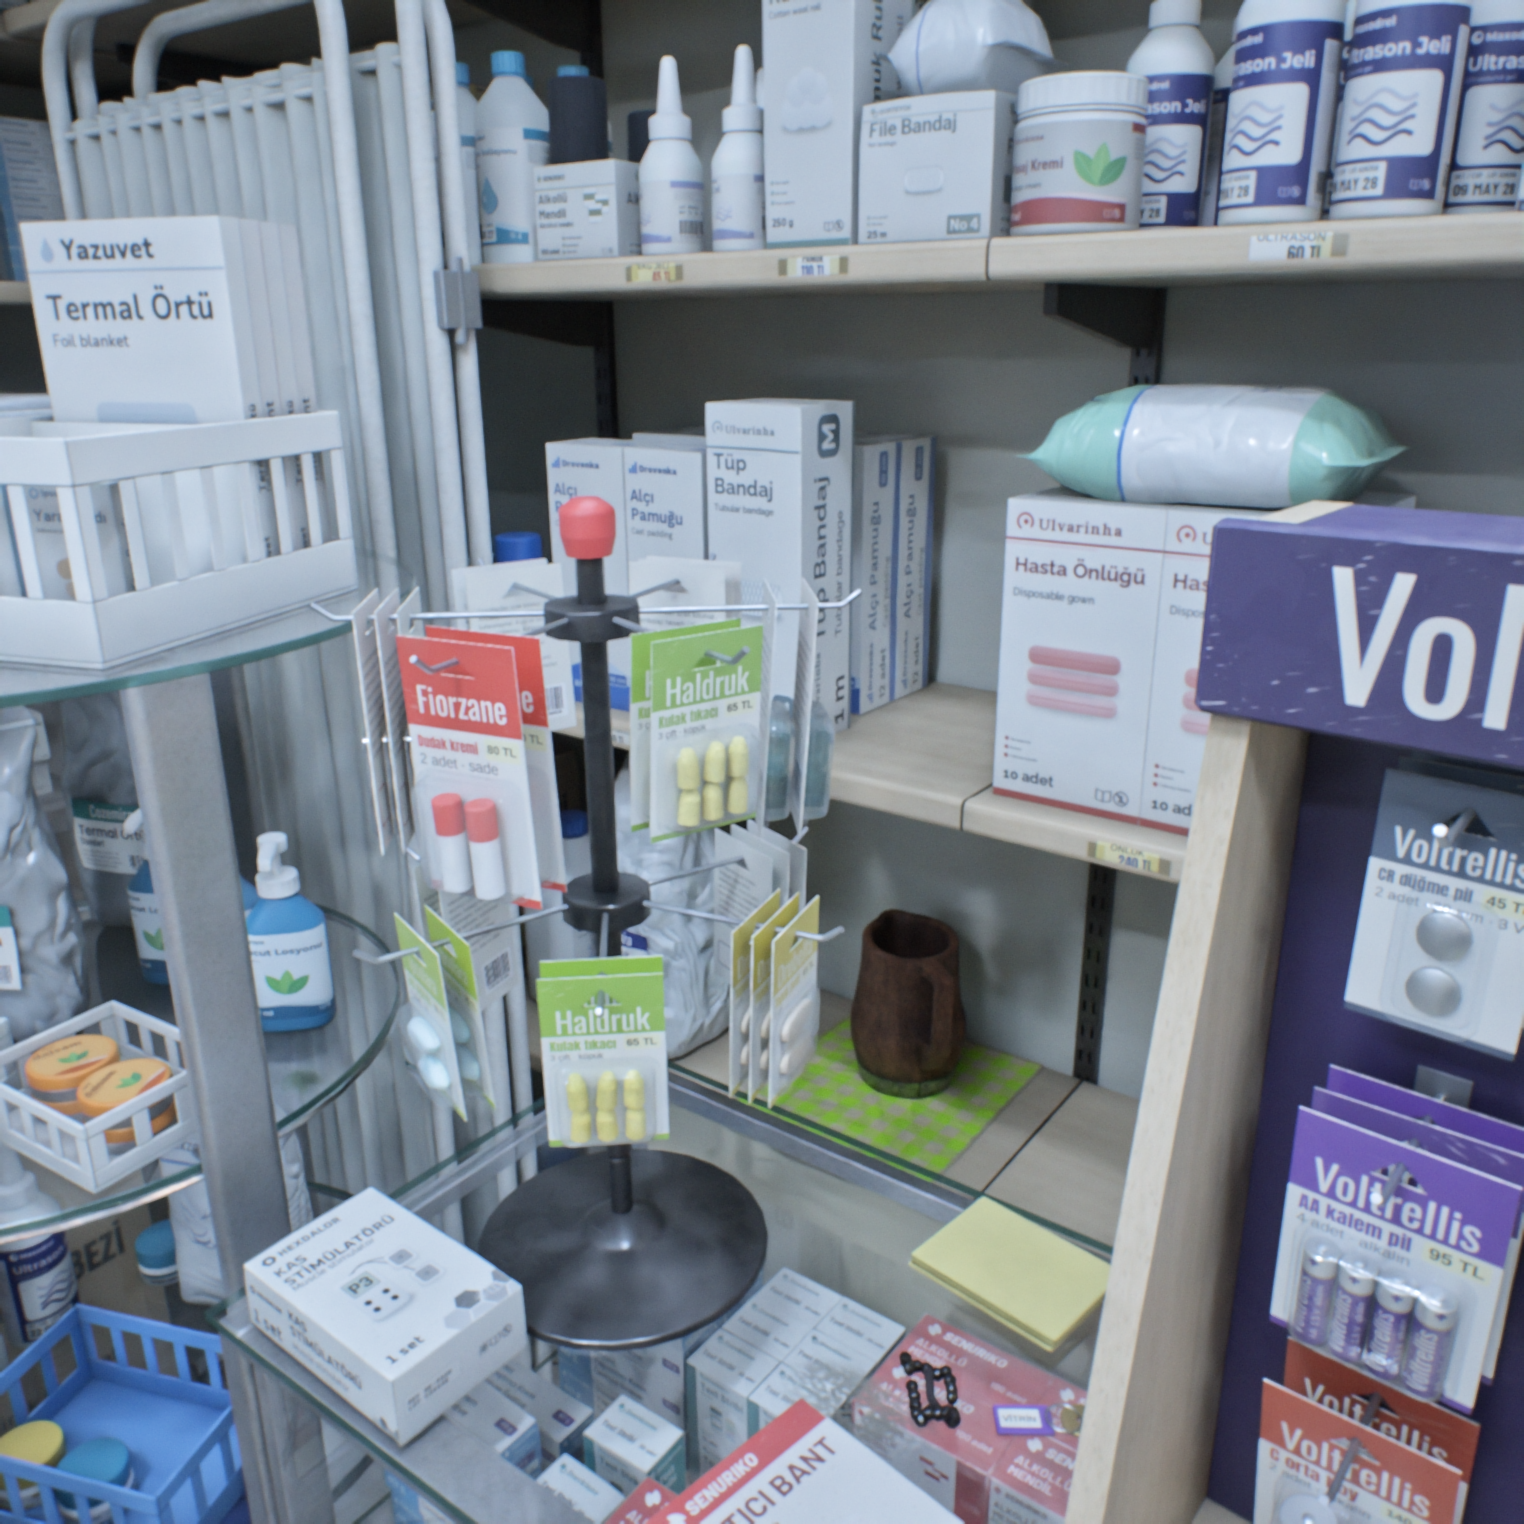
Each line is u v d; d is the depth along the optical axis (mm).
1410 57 771
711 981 1496
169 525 836
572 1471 866
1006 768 1076
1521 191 756
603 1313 848
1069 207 909
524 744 697
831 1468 700
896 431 1406
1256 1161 630
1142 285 1114
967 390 1343
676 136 1128
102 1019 1050
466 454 1230
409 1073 1482
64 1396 1184
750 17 1381
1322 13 800
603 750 800
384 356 1229
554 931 1572
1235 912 530
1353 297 1106
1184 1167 545
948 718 1303
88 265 905
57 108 1388
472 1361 794
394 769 761
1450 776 497
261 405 921
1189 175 991
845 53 987
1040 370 1290
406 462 1260
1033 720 1050
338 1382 790
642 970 738
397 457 1260
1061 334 1268
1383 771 545
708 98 1438
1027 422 1313
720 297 1431
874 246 993
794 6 1005
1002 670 1055
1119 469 963
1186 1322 598
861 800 1137
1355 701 458
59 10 1330
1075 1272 875
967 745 1219
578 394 1670
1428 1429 584
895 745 1220
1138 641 980
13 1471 1029
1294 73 810
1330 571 452
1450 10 763
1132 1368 545
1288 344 1147
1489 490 1083
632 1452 880
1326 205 893
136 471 804
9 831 1007
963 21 942
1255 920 555
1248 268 837
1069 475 990
